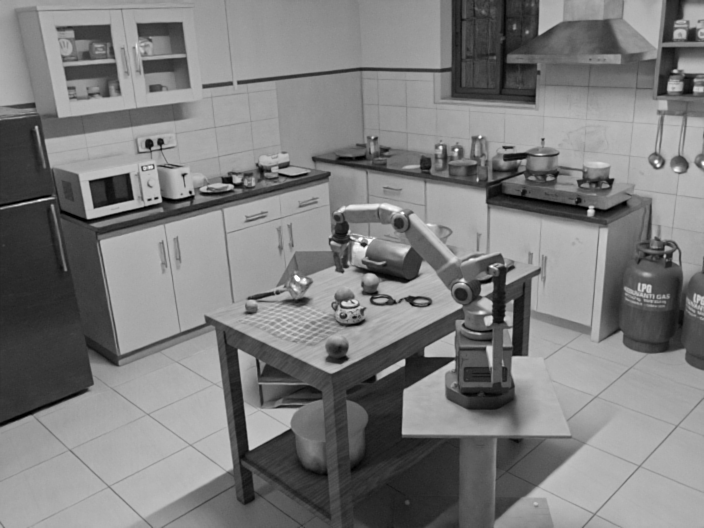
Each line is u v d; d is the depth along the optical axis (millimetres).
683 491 2728
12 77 3677
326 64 5214
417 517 2636
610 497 2718
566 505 2682
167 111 4352
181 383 3747
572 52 3723
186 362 3981
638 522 2575
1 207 3163
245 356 4021
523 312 2861
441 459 2997
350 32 5317
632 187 3978
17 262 3263
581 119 4263
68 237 3963
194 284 4163
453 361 2433
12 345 3330
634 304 3759
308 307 2527
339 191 5227
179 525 2674
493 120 4726
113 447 3197
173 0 4231
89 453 3160
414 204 4726
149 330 4008
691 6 3651
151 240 3892
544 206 4011
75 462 3100
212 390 3659
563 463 2932
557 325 4228
